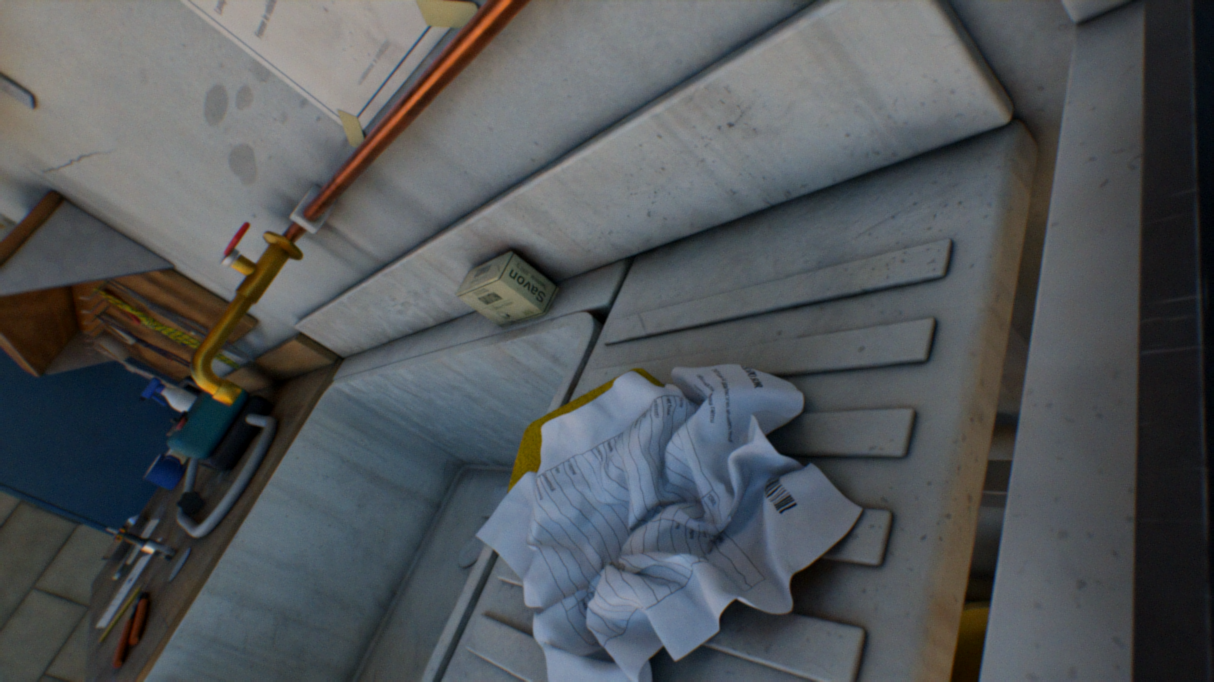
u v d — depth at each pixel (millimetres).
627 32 387
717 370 342
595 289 576
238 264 738
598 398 363
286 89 572
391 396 1045
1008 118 324
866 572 257
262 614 1063
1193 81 175
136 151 811
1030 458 191
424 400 986
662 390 340
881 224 362
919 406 281
